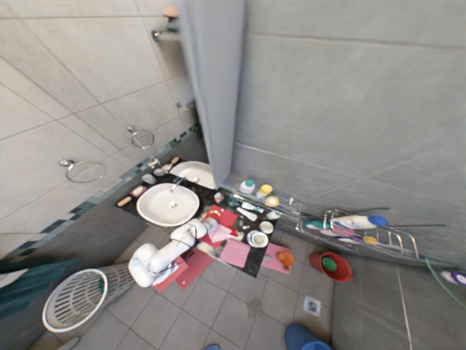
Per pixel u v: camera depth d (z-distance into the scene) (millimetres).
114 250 1283
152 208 959
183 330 1076
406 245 631
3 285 569
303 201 661
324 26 174
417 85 186
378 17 154
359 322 946
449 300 671
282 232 1566
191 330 1077
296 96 260
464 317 613
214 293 1220
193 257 1384
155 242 1477
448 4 133
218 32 167
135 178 1053
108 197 932
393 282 897
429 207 371
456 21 138
